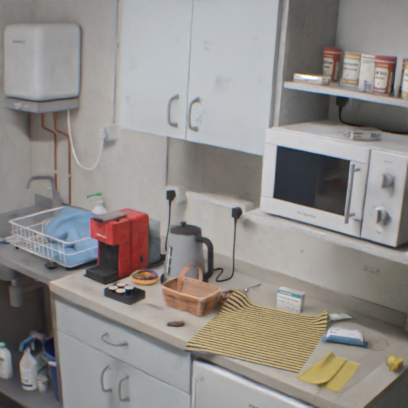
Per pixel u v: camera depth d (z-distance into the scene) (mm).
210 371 2070
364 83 1878
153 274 2505
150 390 2316
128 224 2457
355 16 2099
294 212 1973
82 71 2884
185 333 2156
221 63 2061
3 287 3363
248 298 2454
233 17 1984
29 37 2642
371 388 1931
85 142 3002
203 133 2184
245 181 2552
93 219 2410
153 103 2269
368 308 2391
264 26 1934
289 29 1934
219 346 2089
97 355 2435
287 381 1931
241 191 2576
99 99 2871
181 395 2229
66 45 2746
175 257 2429
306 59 2057
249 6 1941
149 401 2338
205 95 2134
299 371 1987
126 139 2845
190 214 2760
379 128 2178
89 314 2389
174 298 2286
